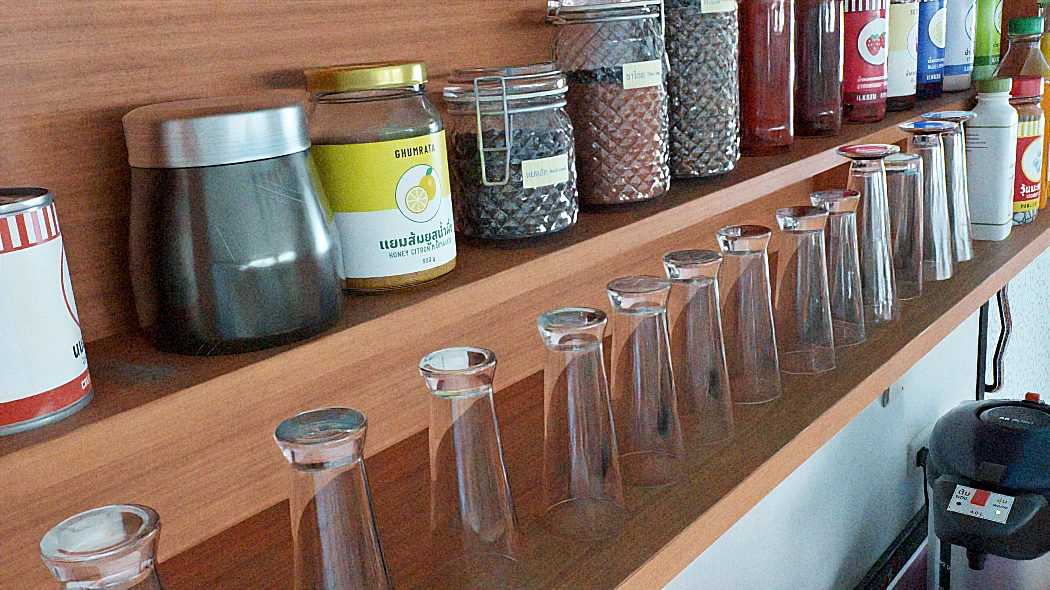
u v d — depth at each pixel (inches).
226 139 21.45
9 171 22.35
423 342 33.05
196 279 21.70
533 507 27.68
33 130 22.65
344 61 29.21
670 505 27.22
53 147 23.03
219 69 26.08
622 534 25.93
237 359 22.01
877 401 68.39
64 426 18.96
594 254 31.00
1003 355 87.54
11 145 22.32
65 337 19.36
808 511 61.13
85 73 23.41
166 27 24.83
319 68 26.73
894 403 71.12
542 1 35.81
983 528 53.65
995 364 88.01
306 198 22.77
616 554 25.02
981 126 50.27
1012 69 71.87
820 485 62.16
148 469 25.80
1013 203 53.62
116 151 24.18
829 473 63.09
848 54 49.84
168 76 25.01
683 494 27.76
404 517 27.68
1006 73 69.49
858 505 67.75
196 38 25.48
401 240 25.74
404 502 28.53
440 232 26.48
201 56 25.64
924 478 75.72
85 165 23.64
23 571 23.62
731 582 53.92
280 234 22.12
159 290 22.06
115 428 19.32
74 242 23.64
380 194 25.32
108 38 23.74
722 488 27.93
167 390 20.44
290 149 22.44
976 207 51.38
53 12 22.71
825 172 54.82
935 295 43.39
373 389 31.55
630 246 32.51
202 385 20.69
